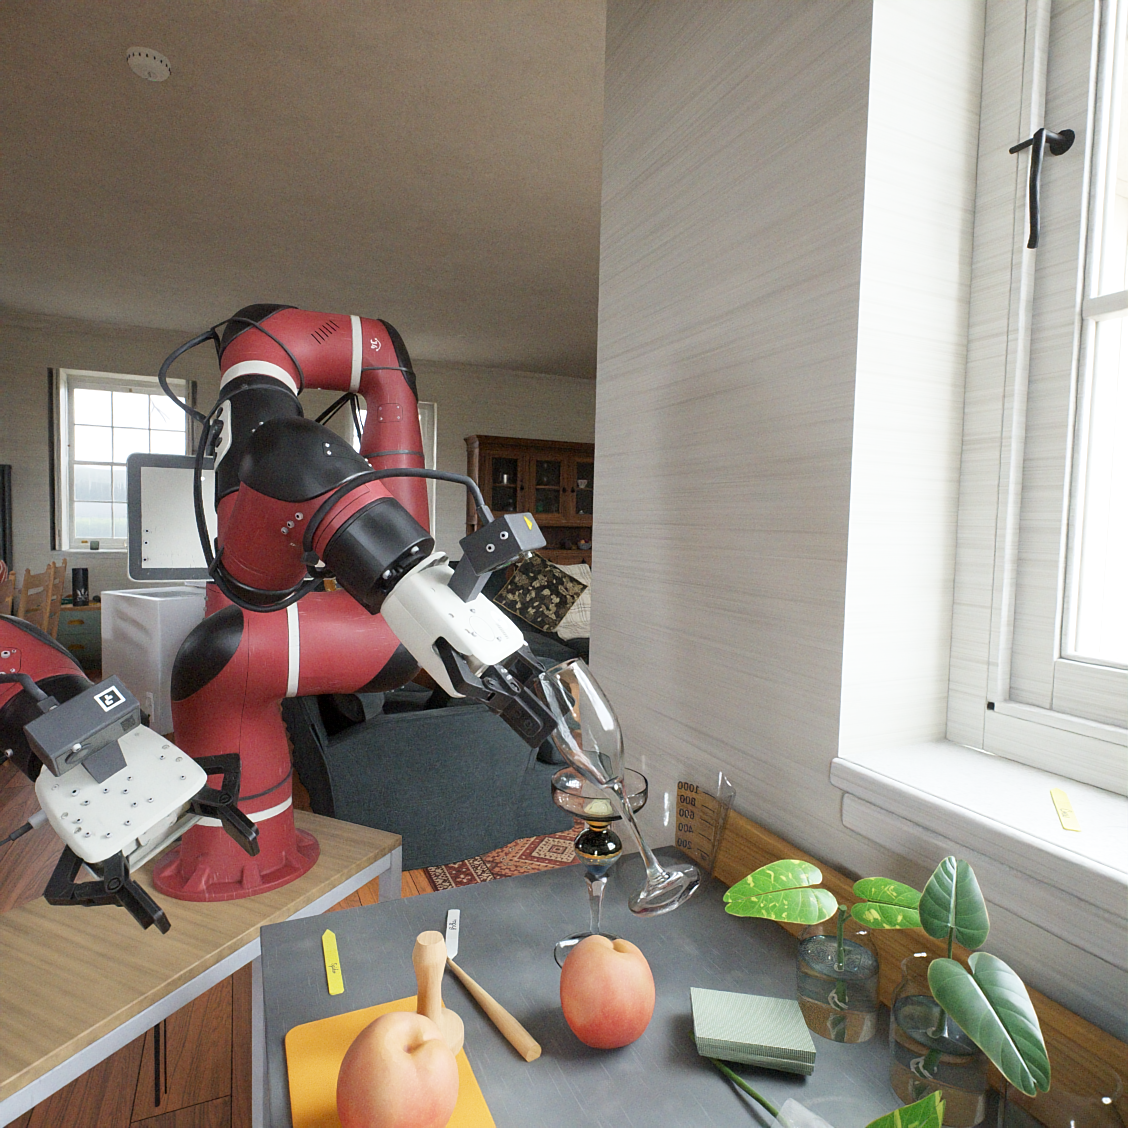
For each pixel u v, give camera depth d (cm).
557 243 403.7
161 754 60.2
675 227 101.7
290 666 87.3
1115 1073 47.3
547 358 688.8
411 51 240.8
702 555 95.9
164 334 619.1
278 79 258.0
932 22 73.4
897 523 75.7
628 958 58.1
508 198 348.8
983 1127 51.2
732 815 84.2
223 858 92.6
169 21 228.9
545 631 554.4
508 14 222.0
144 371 621.0
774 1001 60.9
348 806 254.7
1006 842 56.5
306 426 61.6
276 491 59.4
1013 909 55.8
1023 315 73.5
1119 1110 47.1
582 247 408.7
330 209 366.3
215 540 71.0
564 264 436.3
